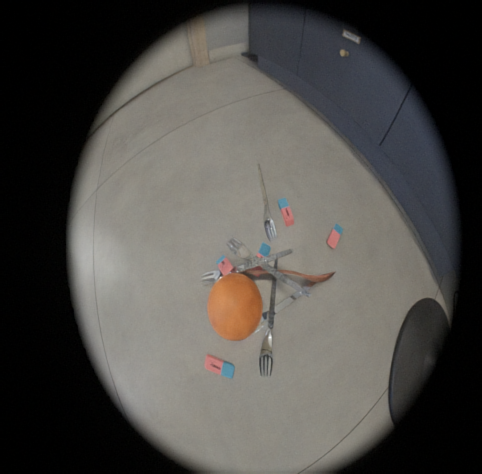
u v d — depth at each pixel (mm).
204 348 258
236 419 216
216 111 498
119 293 277
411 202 347
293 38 372
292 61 442
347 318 281
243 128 459
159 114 515
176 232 332
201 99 539
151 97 598
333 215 358
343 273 312
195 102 531
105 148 467
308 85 494
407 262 324
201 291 292
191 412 214
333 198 375
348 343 265
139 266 302
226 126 463
